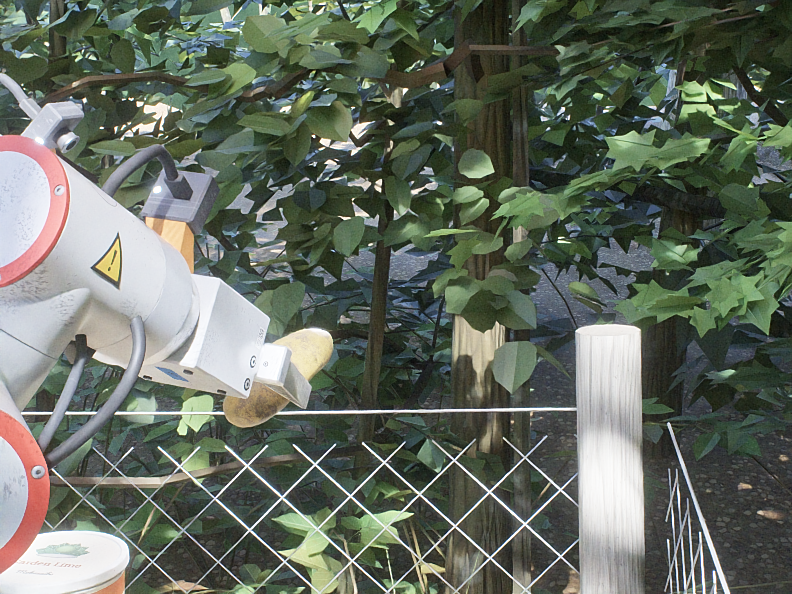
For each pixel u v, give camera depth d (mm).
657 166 1530
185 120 1851
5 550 495
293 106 1558
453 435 2419
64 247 579
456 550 2513
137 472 3440
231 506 2711
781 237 1472
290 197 2064
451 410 1468
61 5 2130
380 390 3697
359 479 2464
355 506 2515
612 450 1356
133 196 1744
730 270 1529
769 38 1715
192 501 3475
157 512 2734
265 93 2078
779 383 1854
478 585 2494
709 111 2615
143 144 1858
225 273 2199
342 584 2567
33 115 900
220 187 2086
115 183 656
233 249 2799
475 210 1958
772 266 1478
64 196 576
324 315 2448
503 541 2508
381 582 2821
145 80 2026
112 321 642
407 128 2080
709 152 1559
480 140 2395
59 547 1161
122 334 657
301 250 1945
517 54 2050
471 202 1968
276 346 796
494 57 2380
